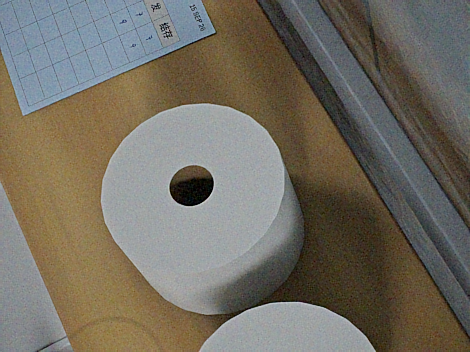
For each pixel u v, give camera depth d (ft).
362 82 2.275
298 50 3.799
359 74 2.284
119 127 2.539
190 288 2.157
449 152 2.373
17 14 2.731
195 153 2.178
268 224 2.083
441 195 2.137
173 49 2.596
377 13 2.342
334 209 2.347
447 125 2.261
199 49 2.585
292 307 2.005
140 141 2.214
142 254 2.109
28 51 2.677
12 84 2.649
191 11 2.631
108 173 2.198
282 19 3.779
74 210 2.472
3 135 2.593
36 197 2.505
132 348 2.307
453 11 1.804
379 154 2.332
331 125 2.433
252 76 2.525
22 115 2.606
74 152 2.535
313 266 2.303
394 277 2.258
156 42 2.614
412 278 2.250
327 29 2.345
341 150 2.402
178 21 2.627
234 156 2.158
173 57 2.590
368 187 2.353
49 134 2.569
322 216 2.346
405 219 3.498
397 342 2.201
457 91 2.044
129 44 2.627
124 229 2.139
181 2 2.648
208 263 2.074
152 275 2.160
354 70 2.290
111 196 2.175
